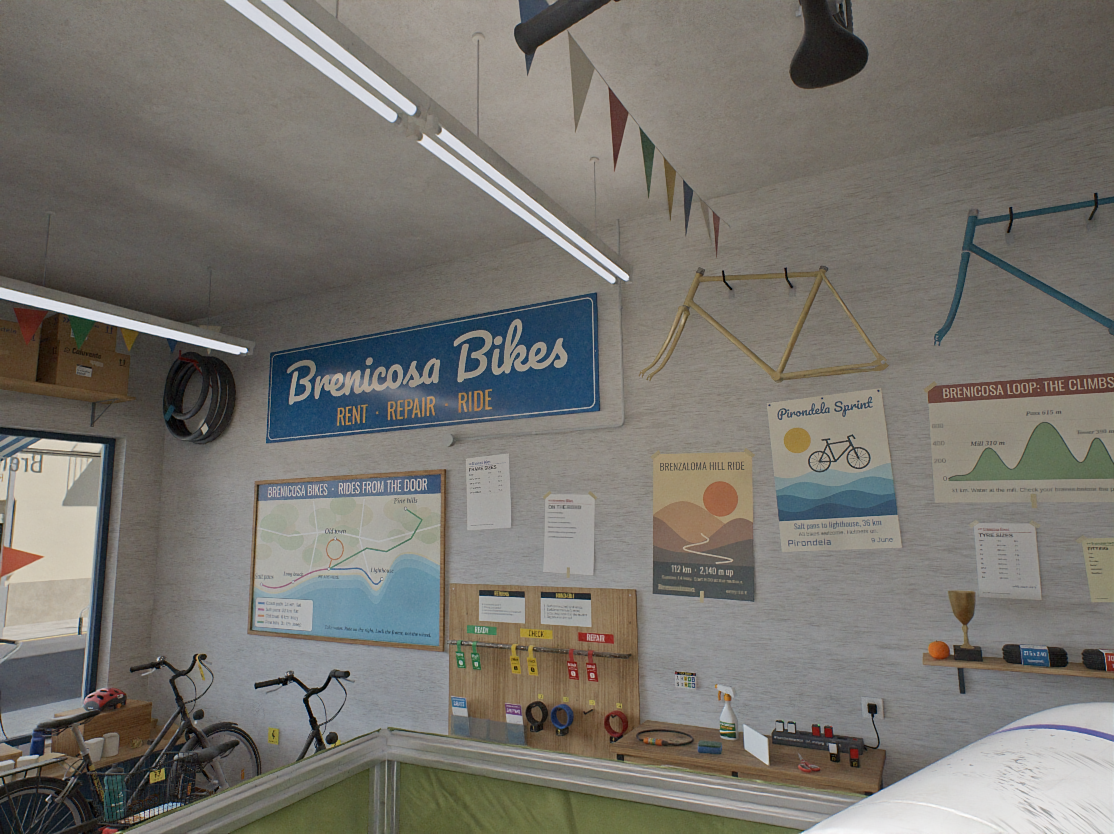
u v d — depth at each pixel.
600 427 3.715
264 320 5.146
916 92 2.728
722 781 1.022
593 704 3.549
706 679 3.313
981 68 2.588
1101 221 2.797
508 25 2.331
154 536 5.409
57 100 2.702
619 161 3.215
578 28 2.350
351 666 4.352
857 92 2.723
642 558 3.538
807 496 3.198
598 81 2.633
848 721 3.007
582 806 1.131
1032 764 0.221
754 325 3.412
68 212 3.650
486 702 3.846
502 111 2.815
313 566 4.602
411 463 4.324
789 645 3.157
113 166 3.197
